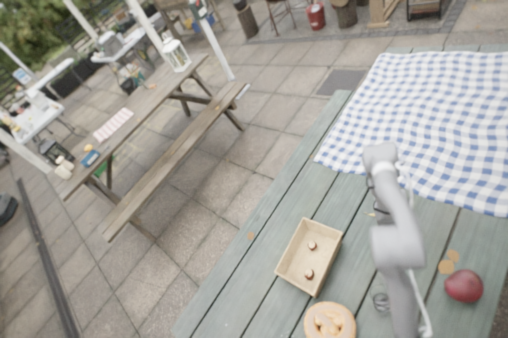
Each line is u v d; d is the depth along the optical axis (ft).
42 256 10.320
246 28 14.354
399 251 1.326
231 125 10.224
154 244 8.077
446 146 3.268
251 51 13.587
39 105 14.724
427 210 2.915
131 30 23.060
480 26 7.795
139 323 6.607
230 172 8.588
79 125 18.245
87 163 7.287
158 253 7.779
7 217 13.452
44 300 8.672
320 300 2.826
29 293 9.237
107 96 19.590
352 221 3.265
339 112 5.996
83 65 25.486
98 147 7.917
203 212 8.008
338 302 2.743
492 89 3.475
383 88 4.336
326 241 3.167
